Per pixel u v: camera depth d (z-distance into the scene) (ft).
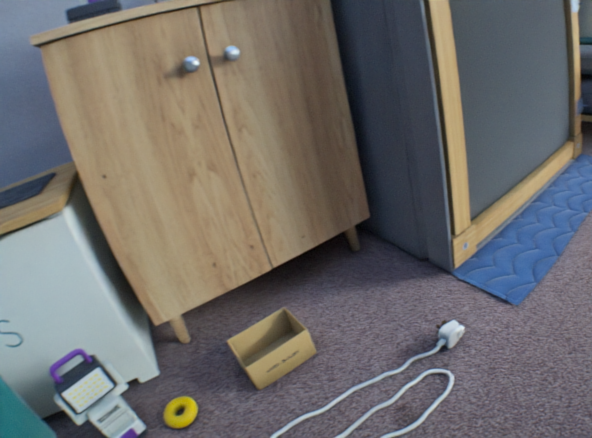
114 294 1.976
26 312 1.454
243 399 1.883
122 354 1.866
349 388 1.921
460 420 1.586
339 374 2.037
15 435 0.980
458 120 2.537
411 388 1.857
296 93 2.575
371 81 2.796
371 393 1.865
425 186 2.710
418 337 2.246
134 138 1.908
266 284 3.063
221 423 1.702
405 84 2.519
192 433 1.618
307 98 2.639
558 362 1.780
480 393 1.726
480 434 1.477
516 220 3.347
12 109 2.290
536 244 2.924
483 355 1.987
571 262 2.599
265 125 2.459
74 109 1.653
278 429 1.665
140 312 2.482
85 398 1.364
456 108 2.503
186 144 2.124
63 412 1.618
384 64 2.604
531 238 3.024
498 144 3.071
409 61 2.406
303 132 2.659
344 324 2.477
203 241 2.269
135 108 1.889
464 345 2.099
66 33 1.531
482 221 2.965
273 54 2.415
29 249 1.478
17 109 2.322
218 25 2.138
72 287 1.654
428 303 2.550
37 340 1.489
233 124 2.310
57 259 1.593
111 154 1.827
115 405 1.465
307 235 2.808
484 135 2.906
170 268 2.132
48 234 1.554
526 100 3.305
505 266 2.753
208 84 2.161
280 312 2.371
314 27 2.582
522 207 3.459
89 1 2.035
